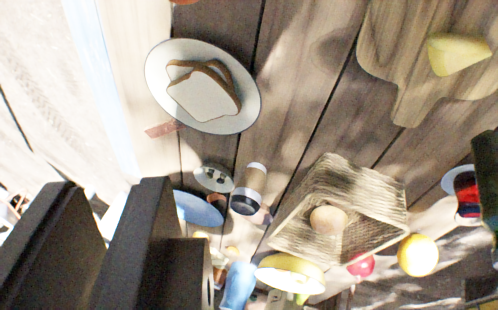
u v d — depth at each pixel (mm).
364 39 383
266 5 405
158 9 454
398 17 346
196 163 774
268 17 418
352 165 588
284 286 1152
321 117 549
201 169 766
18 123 2734
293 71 479
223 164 742
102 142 2475
